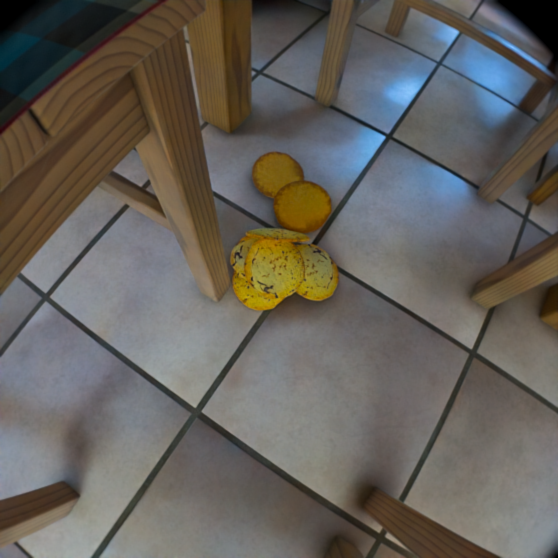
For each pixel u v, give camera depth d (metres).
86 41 0.124
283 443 0.500
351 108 0.707
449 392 0.529
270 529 0.463
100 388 0.515
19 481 0.467
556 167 0.569
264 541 0.457
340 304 0.569
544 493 0.480
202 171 0.285
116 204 0.616
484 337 0.559
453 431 0.510
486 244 0.615
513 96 0.755
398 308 0.572
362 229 0.615
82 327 0.546
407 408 0.520
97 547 0.446
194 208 0.309
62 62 0.120
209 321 0.553
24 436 0.487
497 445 0.504
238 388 0.522
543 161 0.693
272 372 0.531
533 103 0.709
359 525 0.468
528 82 0.782
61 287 0.563
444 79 0.755
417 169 0.662
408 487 0.486
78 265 0.577
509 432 0.511
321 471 0.489
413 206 0.634
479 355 0.551
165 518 0.462
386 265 0.594
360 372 0.535
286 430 0.505
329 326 0.557
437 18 0.567
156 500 0.469
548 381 0.538
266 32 0.784
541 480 0.487
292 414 0.513
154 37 0.147
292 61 0.750
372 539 0.461
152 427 0.501
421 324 0.563
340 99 0.715
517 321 0.570
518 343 0.557
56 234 0.594
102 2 0.135
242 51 0.533
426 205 0.636
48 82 0.117
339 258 0.595
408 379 0.534
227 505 0.471
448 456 0.499
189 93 0.212
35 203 0.167
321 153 0.665
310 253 0.575
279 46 0.767
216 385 0.524
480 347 0.553
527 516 0.469
